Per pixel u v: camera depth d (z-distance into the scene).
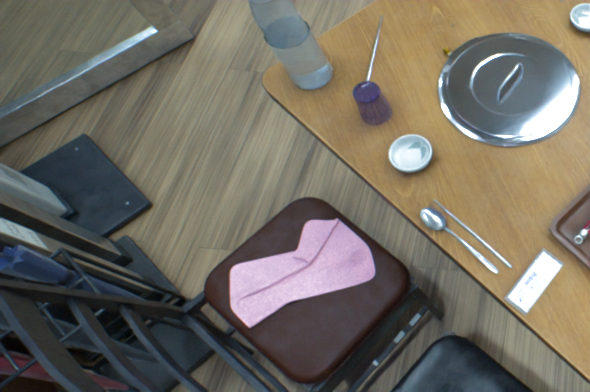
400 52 1.229
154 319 1.251
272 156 1.859
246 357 1.383
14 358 1.085
